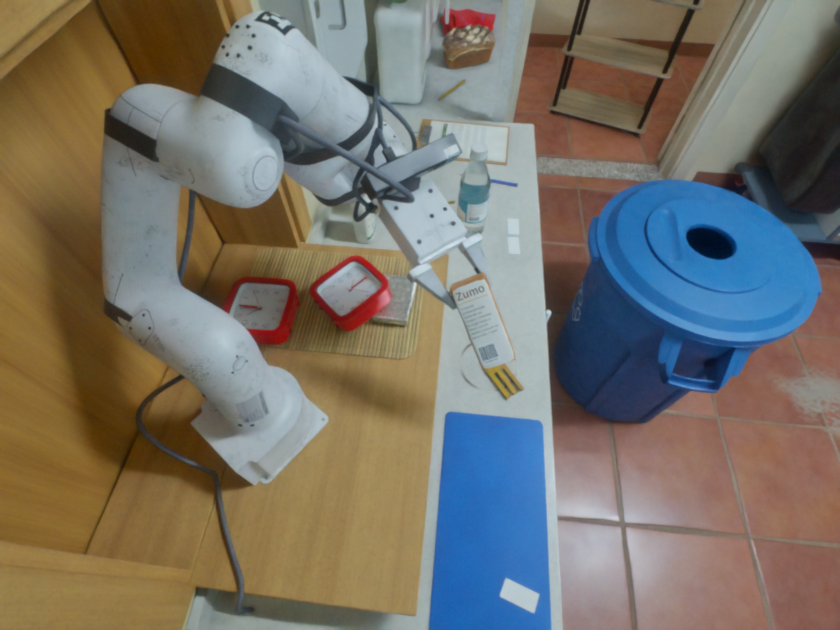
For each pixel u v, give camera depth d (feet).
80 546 1.909
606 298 4.083
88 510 1.941
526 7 5.844
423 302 2.639
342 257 2.818
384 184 1.623
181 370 1.488
